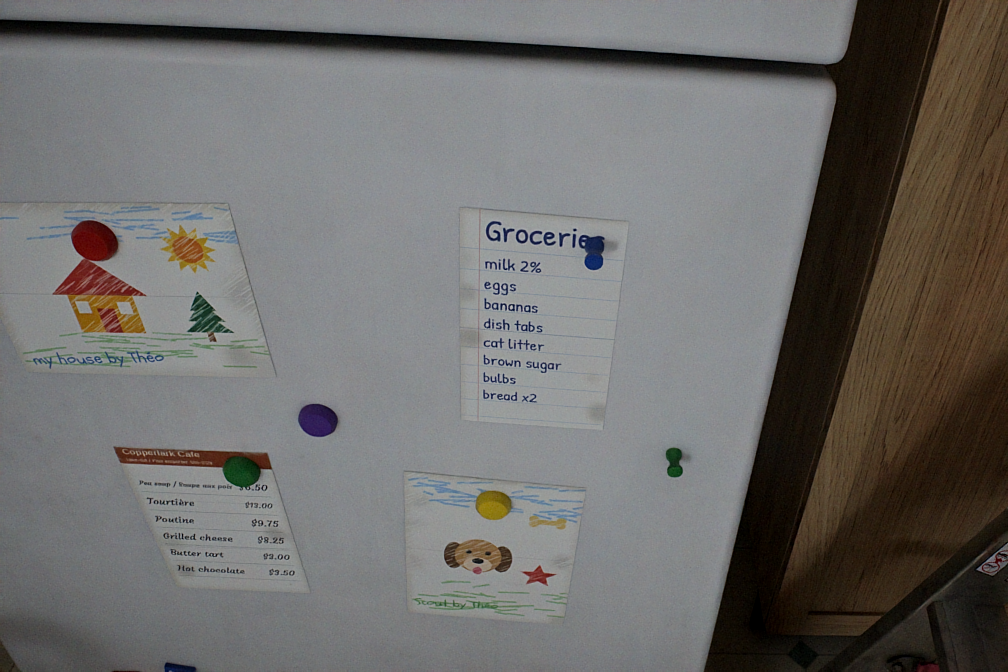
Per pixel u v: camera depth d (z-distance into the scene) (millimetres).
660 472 702
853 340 1071
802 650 1529
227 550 756
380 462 691
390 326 611
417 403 654
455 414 661
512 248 573
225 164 534
